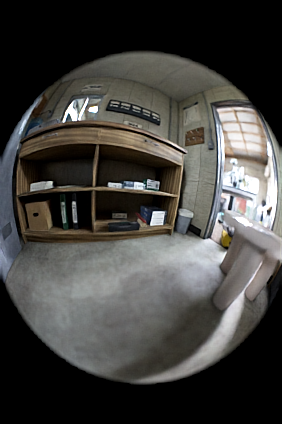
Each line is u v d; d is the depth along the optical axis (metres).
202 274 0.556
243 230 0.231
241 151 2.648
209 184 0.997
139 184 0.910
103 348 0.118
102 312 0.284
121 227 0.813
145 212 1.139
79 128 0.414
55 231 0.596
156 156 0.786
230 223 0.325
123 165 1.140
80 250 0.644
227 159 4.033
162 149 0.756
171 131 1.277
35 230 0.487
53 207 0.680
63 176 0.834
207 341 0.112
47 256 0.441
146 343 0.175
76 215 0.689
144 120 1.044
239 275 0.225
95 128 0.473
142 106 0.928
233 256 0.478
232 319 0.147
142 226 0.992
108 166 1.063
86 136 0.468
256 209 2.594
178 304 0.362
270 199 1.171
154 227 1.019
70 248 0.626
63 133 0.364
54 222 0.705
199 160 1.078
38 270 0.294
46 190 0.449
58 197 0.790
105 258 0.639
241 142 2.134
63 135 0.371
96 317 0.250
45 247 0.506
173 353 0.112
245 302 0.186
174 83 0.546
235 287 0.223
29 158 0.299
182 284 0.491
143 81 0.614
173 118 1.193
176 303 0.369
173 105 1.075
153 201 1.471
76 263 0.513
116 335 0.195
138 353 0.126
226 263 0.530
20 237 0.382
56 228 0.642
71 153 0.634
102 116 0.793
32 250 0.388
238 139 2.166
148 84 0.692
